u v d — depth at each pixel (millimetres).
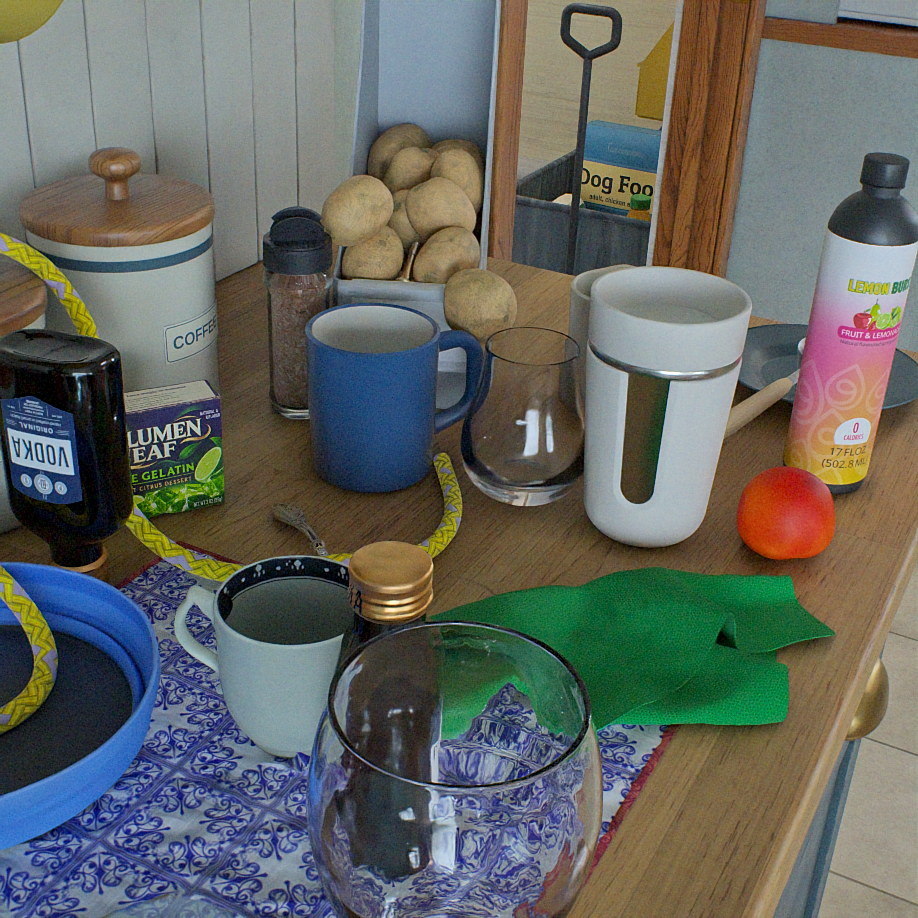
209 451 758
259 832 546
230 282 1099
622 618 681
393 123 1084
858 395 786
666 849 549
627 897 525
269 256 829
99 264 778
